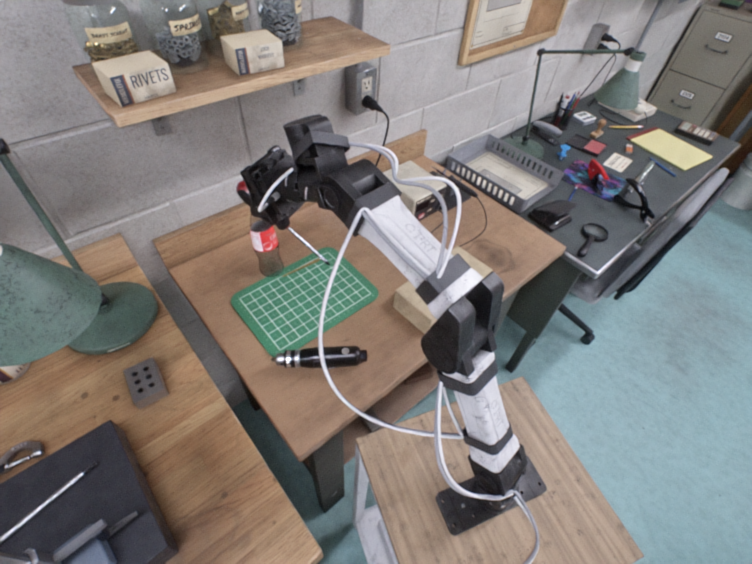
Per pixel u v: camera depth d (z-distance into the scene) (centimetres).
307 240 109.1
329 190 52.5
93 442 62.5
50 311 42.8
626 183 155.1
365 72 99.0
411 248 49.5
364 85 101.2
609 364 188.9
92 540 52.2
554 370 184.9
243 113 89.7
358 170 53.5
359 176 53.0
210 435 69.2
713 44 234.9
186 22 60.8
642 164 164.9
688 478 157.2
